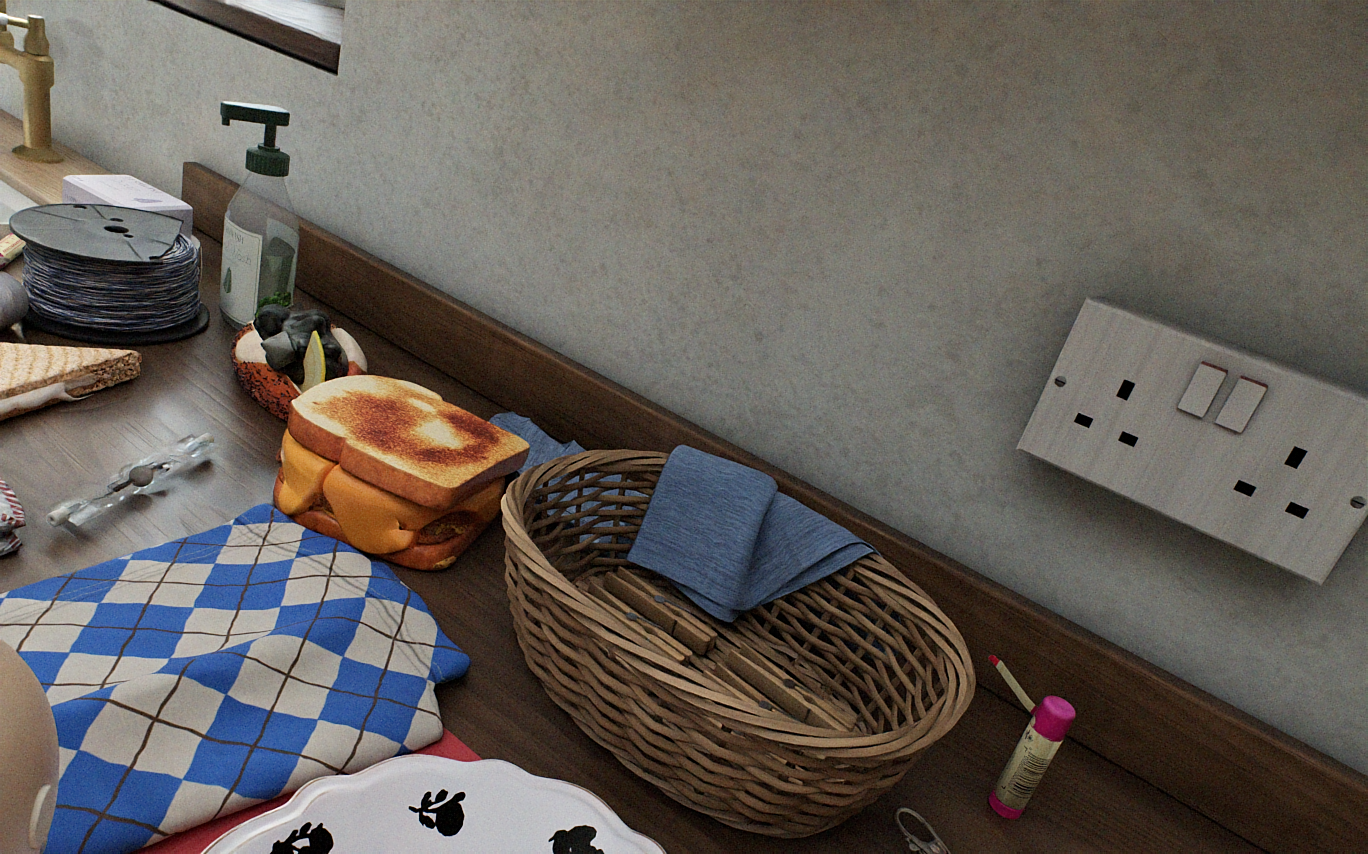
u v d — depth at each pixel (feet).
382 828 1.123
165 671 1.194
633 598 1.706
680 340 2.130
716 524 1.724
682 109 2.009
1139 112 1.526
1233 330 1.512
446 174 2.450
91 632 1.323
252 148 2.308
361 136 2.609
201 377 2.154
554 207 2.264
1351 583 1.488
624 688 1.291
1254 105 1.437
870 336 1.867
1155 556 1.646
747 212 1.969
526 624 1.434
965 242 1.725
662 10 1.989
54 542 1.515
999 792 1.502
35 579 1.428
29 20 3.131
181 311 2.312
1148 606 1.669
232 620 1.413
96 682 1.237
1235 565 1.577
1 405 1.764
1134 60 1.516
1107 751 1.702
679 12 1.967
